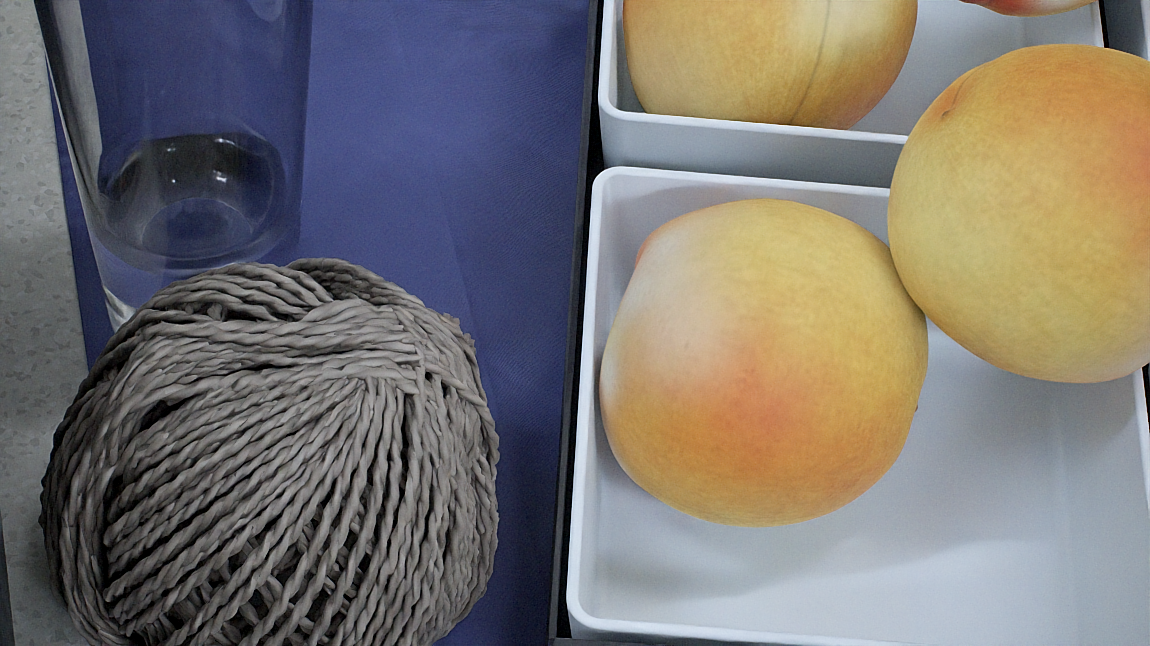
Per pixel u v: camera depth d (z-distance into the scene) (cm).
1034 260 46.7
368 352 45.2
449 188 58.6
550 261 57.4
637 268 50.1
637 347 48.7
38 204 57.5
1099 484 51.4
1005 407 55.0
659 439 48.4
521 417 54.5
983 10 63.0
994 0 55.7
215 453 44.0
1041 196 46.5
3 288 55.9
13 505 52.2
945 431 54.5
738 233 49.0
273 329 45.4
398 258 57.1
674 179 53.0
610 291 55.1
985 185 47.0
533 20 62.3
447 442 45.1
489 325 56.1
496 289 56.7
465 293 56.6
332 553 44.0
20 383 54.3
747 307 47.8
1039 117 47.0
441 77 60.8
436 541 45.3
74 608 46.6
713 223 49.6
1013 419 54.8
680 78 55.3
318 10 62.0
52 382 54.3
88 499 45.5
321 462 44.2
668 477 48.9
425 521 45.5
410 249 57.3
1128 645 48.2
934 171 48.0
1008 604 51.7
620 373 49.0
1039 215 46.5
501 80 60.9
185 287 47.0
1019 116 47.1
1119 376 49.4
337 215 57.8
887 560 52.2
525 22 62.2
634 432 48.9
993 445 54.3
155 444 44.3
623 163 55.4
